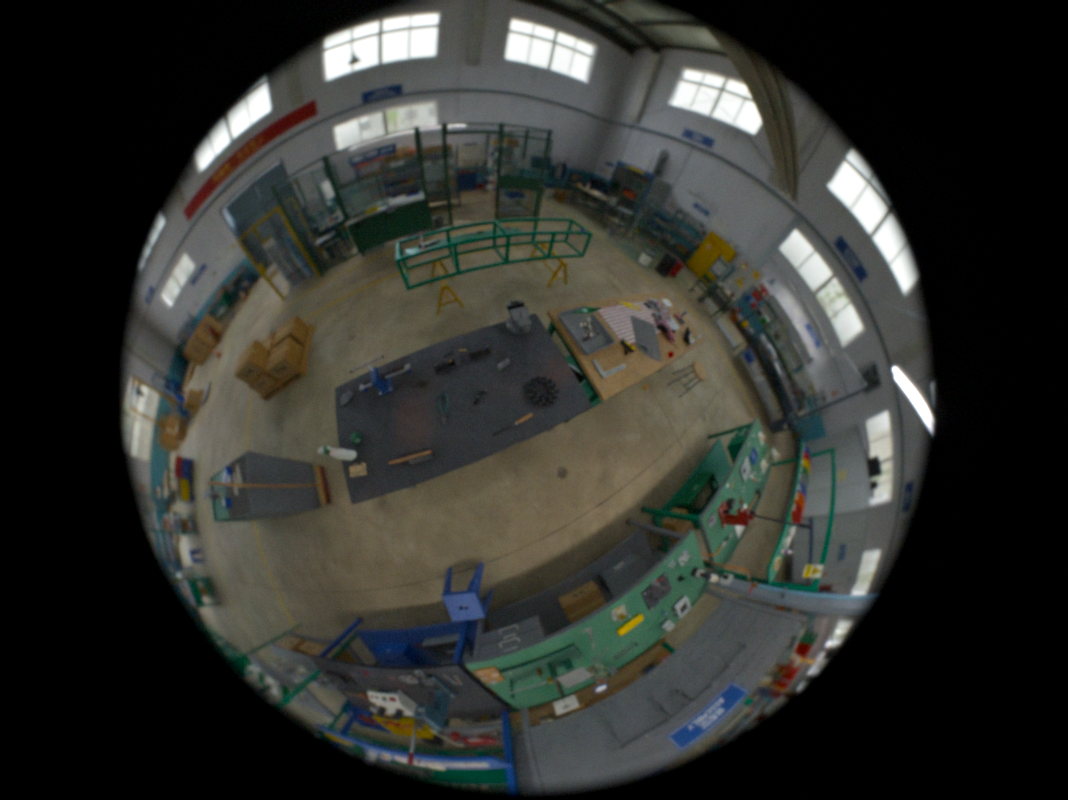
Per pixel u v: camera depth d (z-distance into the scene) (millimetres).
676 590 677
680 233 4139
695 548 813
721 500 971
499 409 1074
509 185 2851
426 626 834
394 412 978
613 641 523
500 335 1270
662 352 1441
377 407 970
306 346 1772
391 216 2470
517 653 480
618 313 1532
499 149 2077
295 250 1779
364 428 908
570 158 4946
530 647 510
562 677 302
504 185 2839
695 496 1407
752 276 2859
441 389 1073
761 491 1017
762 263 2447
